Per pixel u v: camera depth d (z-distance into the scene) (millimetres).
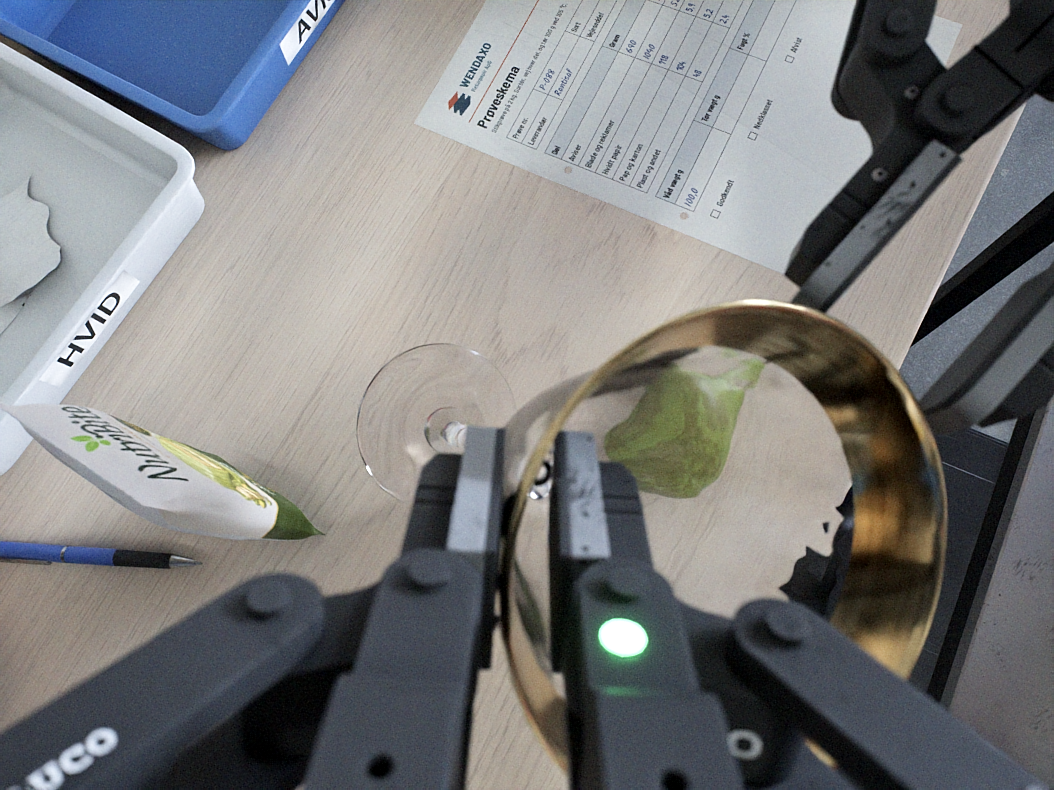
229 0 537
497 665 420
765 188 475
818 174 475
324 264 486
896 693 82
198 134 497
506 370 460
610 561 99
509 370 460
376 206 493
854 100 161
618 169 486
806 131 483
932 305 823
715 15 507
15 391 426
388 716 70
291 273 486
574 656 97
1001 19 492
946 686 464
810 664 85
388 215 491
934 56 149
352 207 495
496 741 410
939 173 141
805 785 93
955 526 972
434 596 92
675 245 471
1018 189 1413
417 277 479
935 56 149
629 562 99
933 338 1357
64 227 502
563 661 108
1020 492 477
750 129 485
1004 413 139
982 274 732
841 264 141
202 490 305
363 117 510
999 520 490
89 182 509
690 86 496
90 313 449
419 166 498
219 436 464
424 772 65
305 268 486
